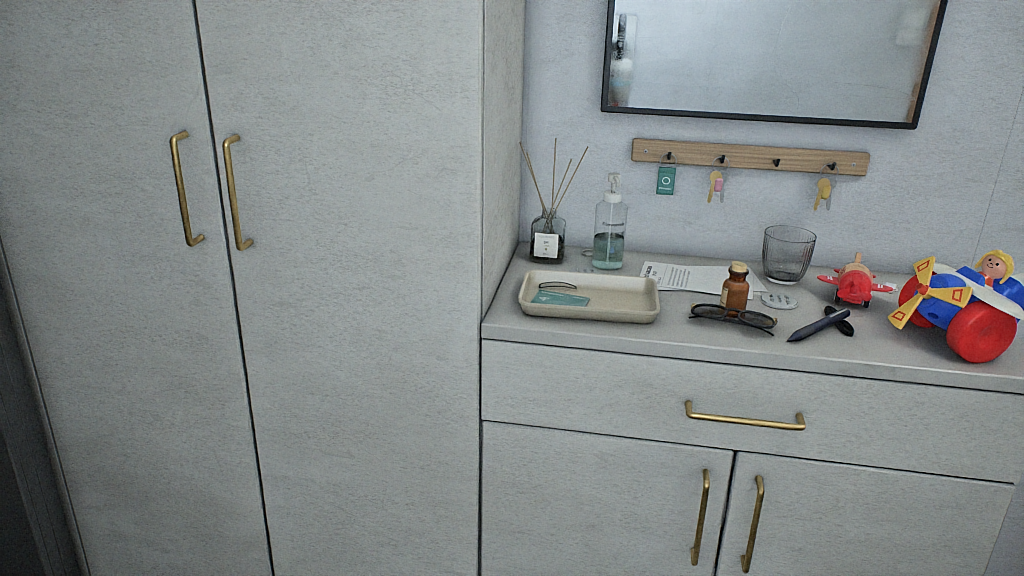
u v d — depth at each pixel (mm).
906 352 1094
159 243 1185
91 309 1259
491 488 1267
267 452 1319
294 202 1117
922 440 1099
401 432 1253
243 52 1039
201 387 1286
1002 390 1047
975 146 1264
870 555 1193
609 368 1139
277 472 1333
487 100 1045
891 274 1358
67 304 1263
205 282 1200
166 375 1288
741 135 1320
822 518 1181
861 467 1136
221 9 1021
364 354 1203
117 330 1267
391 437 1260
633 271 1342
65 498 1449
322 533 1373
